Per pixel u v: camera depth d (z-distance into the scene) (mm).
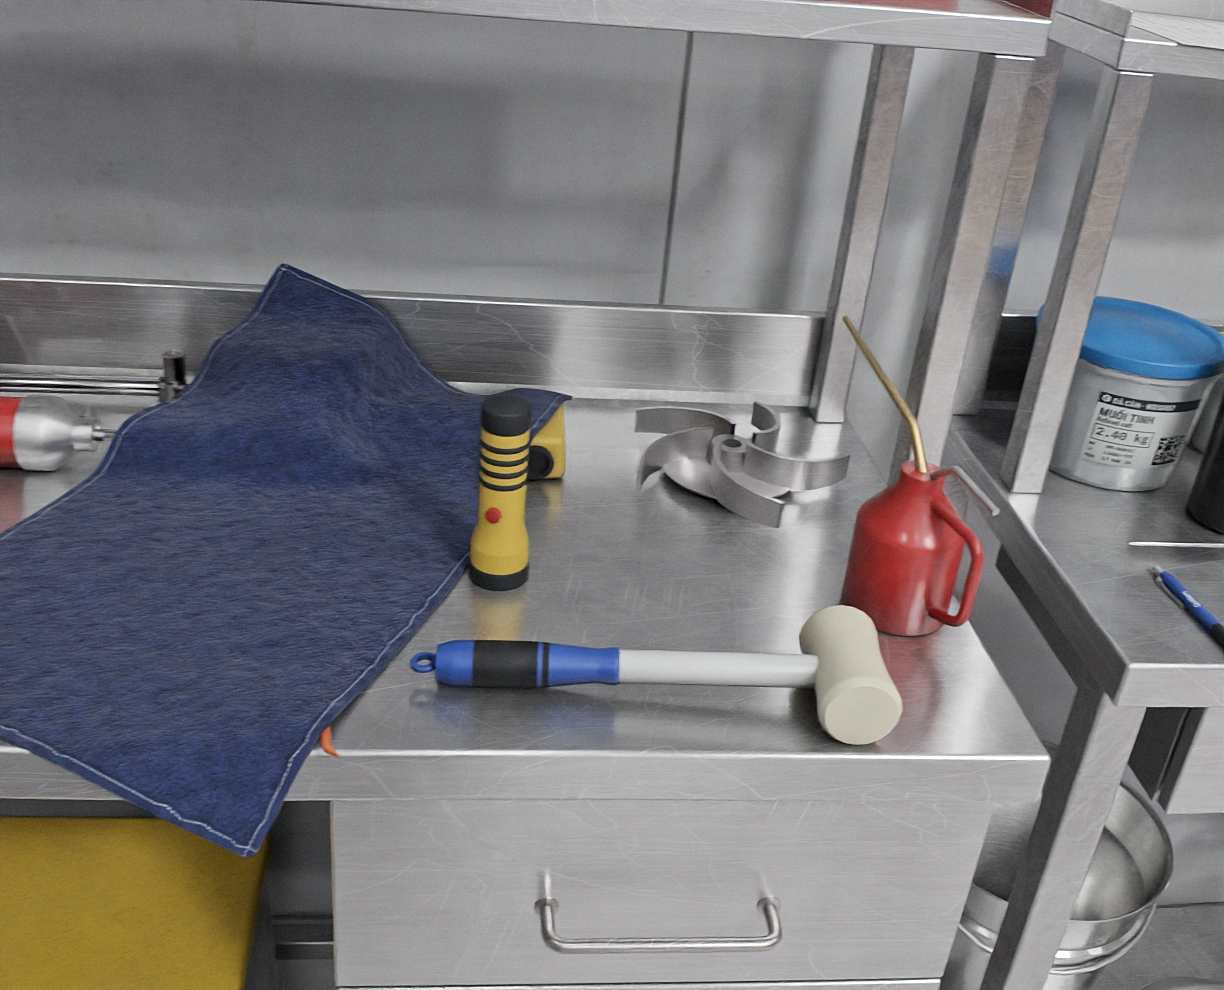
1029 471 1116
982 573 1466
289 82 1145
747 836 853
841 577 975
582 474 1093
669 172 1212
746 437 1187
